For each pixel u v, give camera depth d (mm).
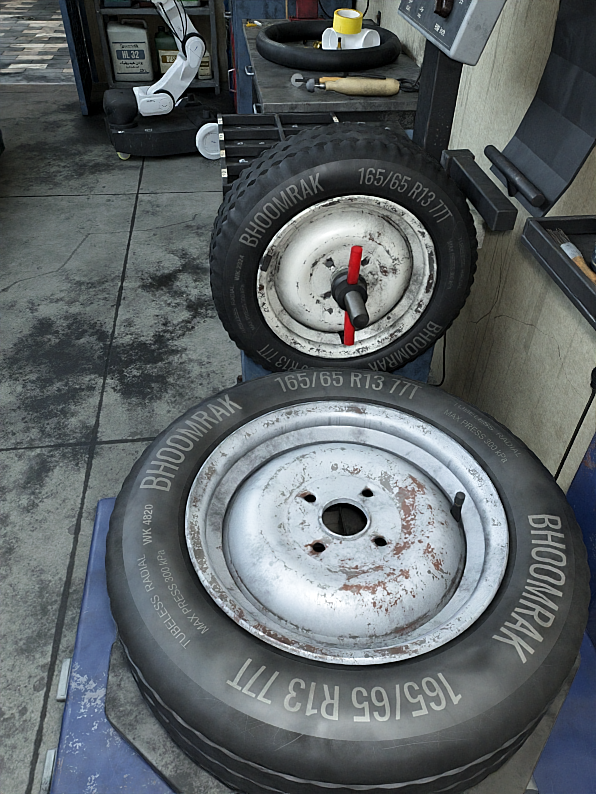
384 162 1074
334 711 527
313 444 838
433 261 1223
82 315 2466
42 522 1706
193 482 734
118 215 3146
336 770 512
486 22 1120
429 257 1217
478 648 575
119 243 2923
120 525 677
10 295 2564
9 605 1519
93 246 2895
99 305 2523
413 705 532
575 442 1323
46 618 1495
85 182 3444
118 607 614
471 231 1189
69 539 1666
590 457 863
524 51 1435
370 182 1090
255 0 2963
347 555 681
